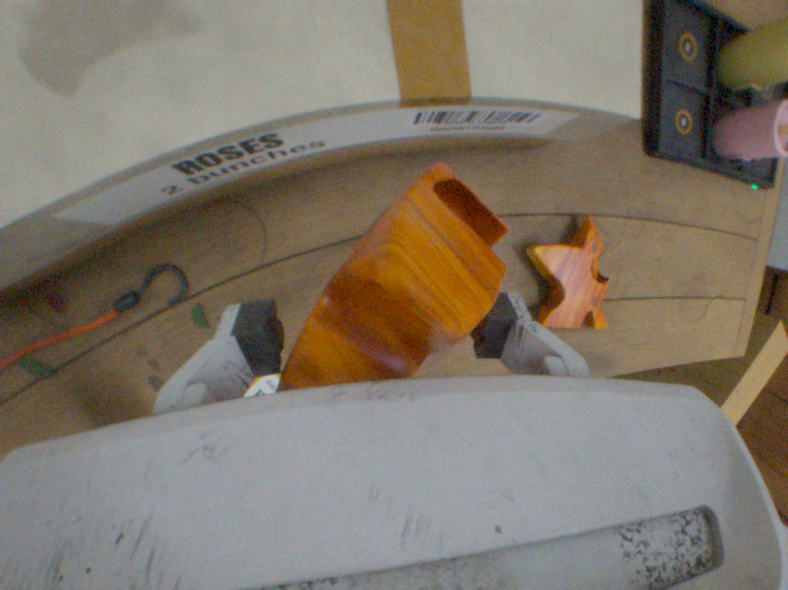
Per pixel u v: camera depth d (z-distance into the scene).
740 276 0.476
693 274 0.448
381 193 0.256
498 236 0.103
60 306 0.164
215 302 0.254
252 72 0.081
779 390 1.619
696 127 0.265
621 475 0.068
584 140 0.271
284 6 0.065
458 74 0.117
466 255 0.064
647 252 0.401
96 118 0.061
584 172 0.300
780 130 0.218
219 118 0.090
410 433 0.058
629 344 0.505
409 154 0.237
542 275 0.377
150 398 0.274
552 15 0.100
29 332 0.158
